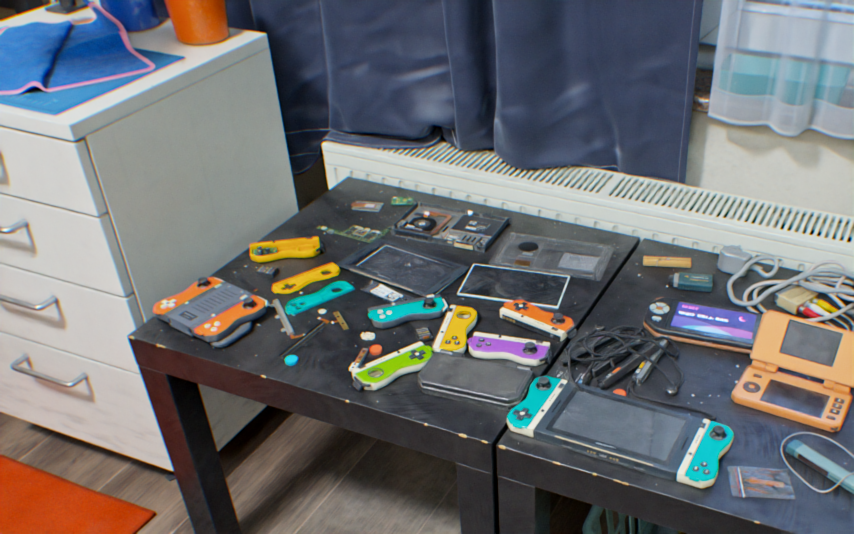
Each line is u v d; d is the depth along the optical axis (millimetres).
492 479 1112
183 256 1416
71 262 1332
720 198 1484
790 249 1378
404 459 1715
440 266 1381
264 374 1173
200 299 1265
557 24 1418
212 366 1202
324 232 1467
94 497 1617
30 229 1325
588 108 1495
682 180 1498
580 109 1495
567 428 1074
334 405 1148
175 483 1661
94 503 1605
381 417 1125
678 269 1385
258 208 1552
